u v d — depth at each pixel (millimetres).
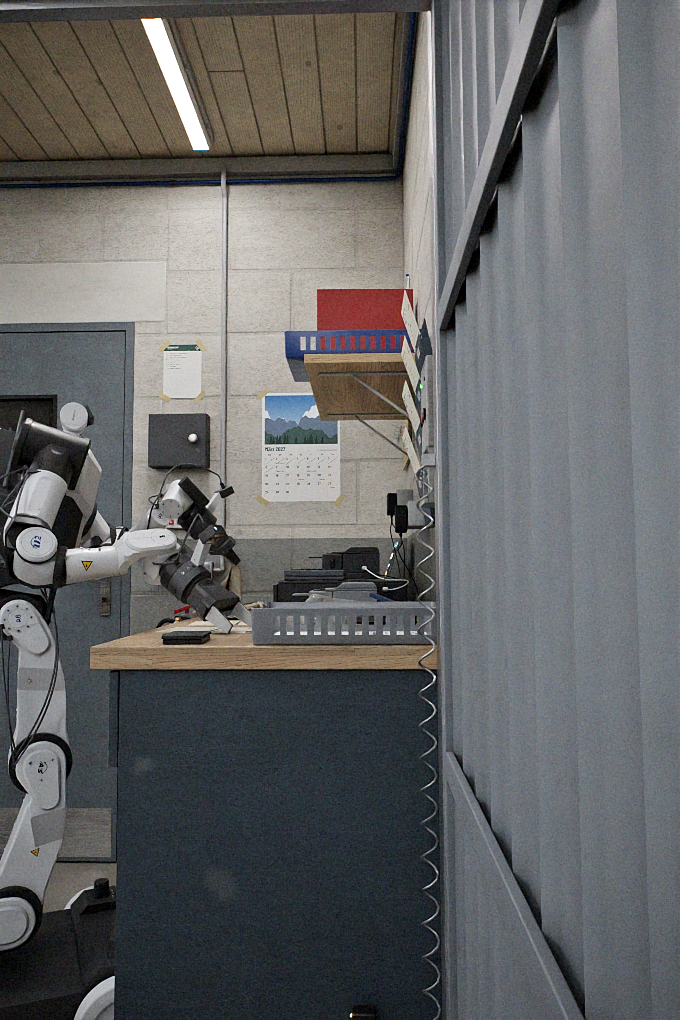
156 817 1341
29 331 3059
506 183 748
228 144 2980
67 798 2914
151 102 2710
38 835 1834
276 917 1321
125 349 3052
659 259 374
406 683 1346
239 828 1335
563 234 514
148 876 1333
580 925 520
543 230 611
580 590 491
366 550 2323
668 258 363
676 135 353
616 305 438
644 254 384
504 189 750
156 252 3068
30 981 1740
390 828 1327
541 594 604
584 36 496
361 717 1343
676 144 353
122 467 3007
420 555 2265
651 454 376
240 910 1324
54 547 1576
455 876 1155
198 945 1322
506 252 744
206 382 3020
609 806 457
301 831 1331
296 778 1339
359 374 1939
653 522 374
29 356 3054
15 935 1770
